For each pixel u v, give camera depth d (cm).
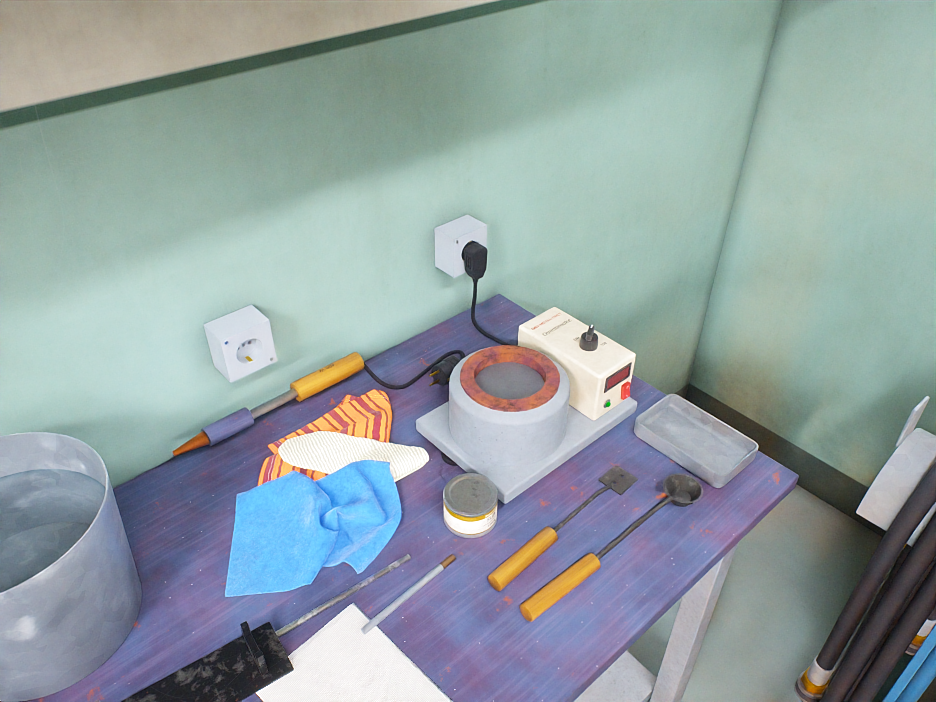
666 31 145.4
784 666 177.4
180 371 106.9
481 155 127.3
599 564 96.1
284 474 109.2
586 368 111.0
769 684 173.9
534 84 127.8
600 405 113.5
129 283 95.5
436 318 139.5
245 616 91.9
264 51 93.1
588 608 93.0
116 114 84.9
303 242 110.8
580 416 115.8
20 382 92.0
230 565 97.4
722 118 175.0
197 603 93.3
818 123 173.9
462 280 139.4
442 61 112.3
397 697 83.8
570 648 88.8
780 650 180.6
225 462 111.9
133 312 97.7
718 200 193.0
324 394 124.0
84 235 88.8
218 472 110.4
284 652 87.0
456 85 116.3
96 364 97.7
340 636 89.5
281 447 112.8
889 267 175.2
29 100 78.5
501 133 128.0
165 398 107.4
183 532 101.8
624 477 109.7
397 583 95.7
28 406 94.1
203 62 88.7
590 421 114.9
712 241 201.8
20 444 88.8
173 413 109.5
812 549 203.8
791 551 203.2
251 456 112.9
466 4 110.4
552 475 110.3
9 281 85.6
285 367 120.0
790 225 189.6
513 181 135.9
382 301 127.8
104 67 81.8
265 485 106.4
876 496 96.3
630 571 97.3
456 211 129.6
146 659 87.4
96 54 80.7
